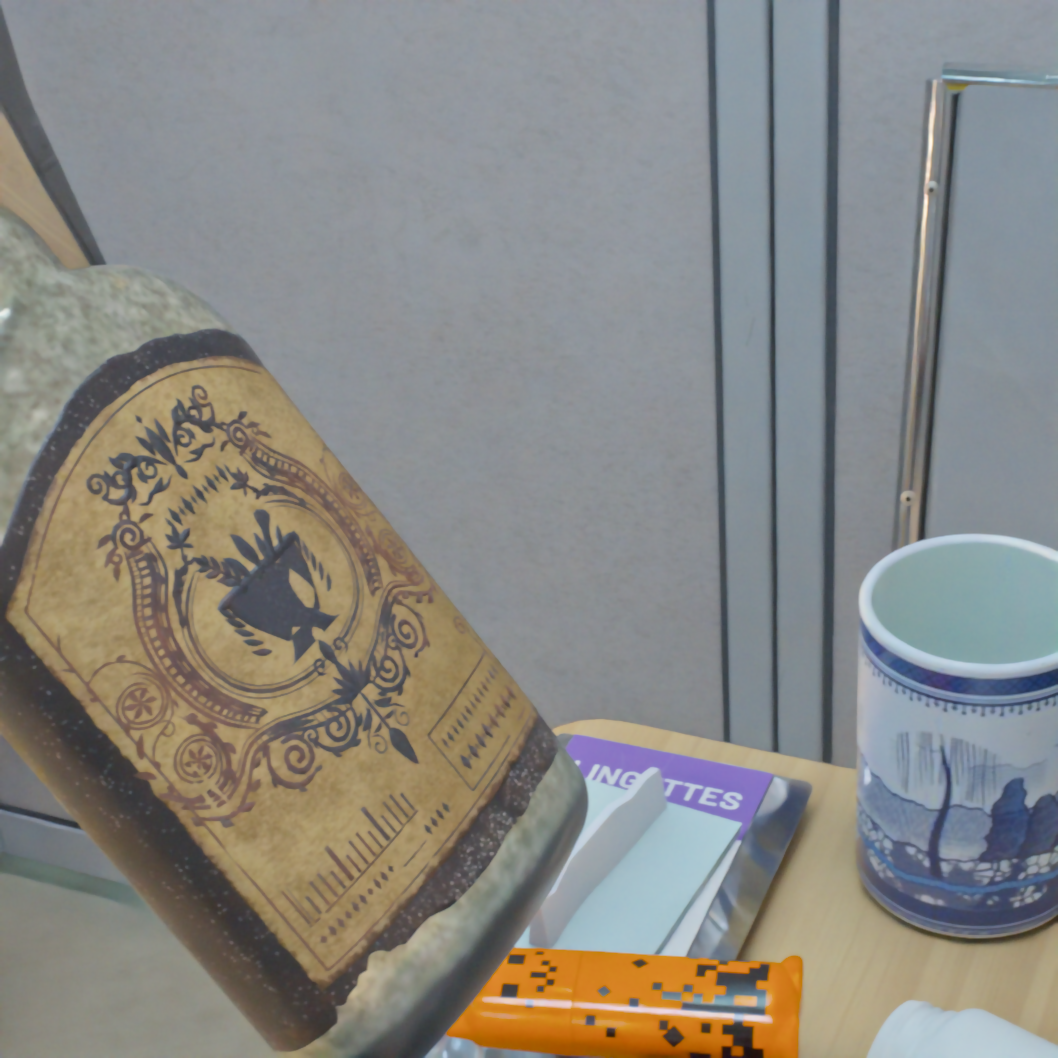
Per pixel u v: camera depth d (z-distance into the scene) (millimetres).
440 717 390
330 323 1438
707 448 1368
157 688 355
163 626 358
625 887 718
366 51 1317
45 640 349
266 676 367
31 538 349
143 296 380
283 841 362
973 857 703
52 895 1887
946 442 1134
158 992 1777
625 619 1468
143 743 354
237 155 1397
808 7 1182
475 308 1384
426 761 384
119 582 356
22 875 1912
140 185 1442
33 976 1802
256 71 1357
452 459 1456
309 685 372
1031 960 716
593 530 1439
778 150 1233
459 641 404
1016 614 735
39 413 355
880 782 711
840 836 775
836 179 1233
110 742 353
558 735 815
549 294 1355
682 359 1340
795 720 1446
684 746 824
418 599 400
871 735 707
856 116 1210
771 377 1318
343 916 365
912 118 1197
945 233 1109
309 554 382
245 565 371
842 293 1271
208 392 380
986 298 1106
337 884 366
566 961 666
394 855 373
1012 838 698
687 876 722
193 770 356
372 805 373
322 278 1421
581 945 697
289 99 1358
